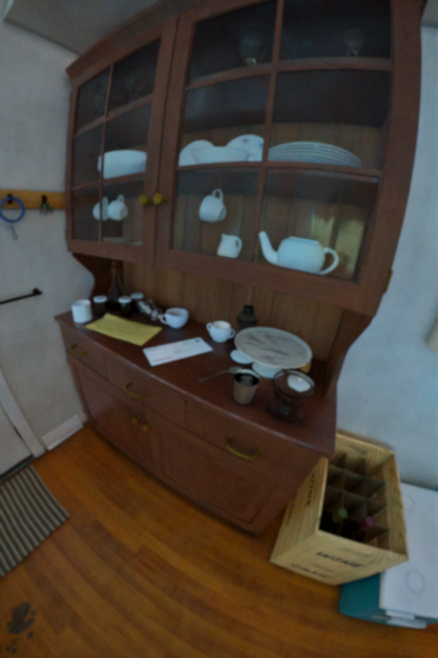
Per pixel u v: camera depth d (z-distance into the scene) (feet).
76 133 2.181
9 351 2.509
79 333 2.600
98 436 3.903
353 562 1.378
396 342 2.136
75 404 3.860
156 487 3.154
